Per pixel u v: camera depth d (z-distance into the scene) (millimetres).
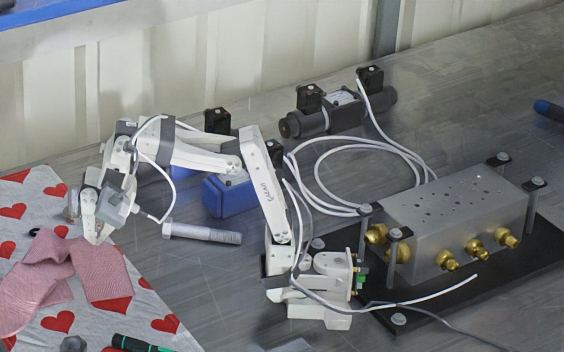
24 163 1911
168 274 1631
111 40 1905
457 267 1575
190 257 1662
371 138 1925
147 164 1789
